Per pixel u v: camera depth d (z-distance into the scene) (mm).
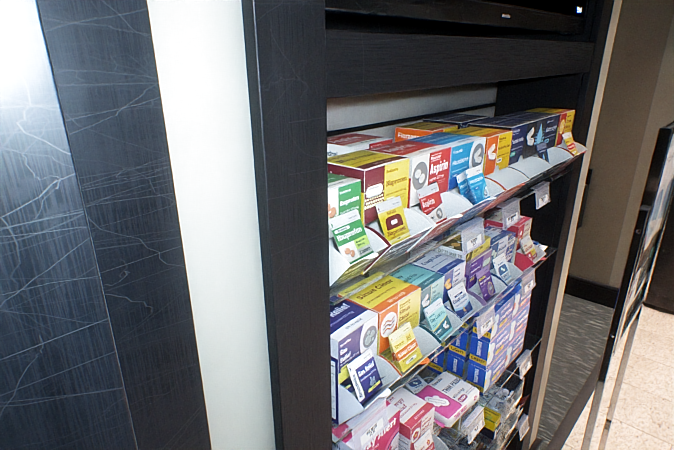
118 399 282
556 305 1506
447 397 1089
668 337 2644
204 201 408
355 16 820
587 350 2531
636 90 2562
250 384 509
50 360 249
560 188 1230
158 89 335
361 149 736
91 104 305
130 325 364
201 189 403
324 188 496
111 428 284
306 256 501
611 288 2919
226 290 451
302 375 547
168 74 356
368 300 711
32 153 219
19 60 206
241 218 443
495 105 1291
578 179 1265
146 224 353
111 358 272
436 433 1190
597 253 2936
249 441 531
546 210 1272
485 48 696
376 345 697
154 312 377
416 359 730
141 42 319
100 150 316
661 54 2445
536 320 1383
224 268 443
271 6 390
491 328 1073
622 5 2503
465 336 1133
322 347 563
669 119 2496
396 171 621
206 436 454
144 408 392
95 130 310
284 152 441
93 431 277
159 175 352
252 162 437
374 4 521
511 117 1018
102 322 263
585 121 1178
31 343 241
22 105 211
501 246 991
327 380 589
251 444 535
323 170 488
